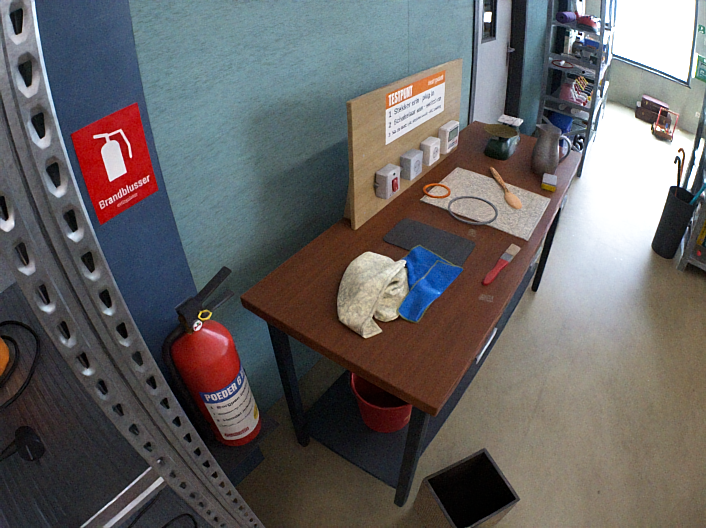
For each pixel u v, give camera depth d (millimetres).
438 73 1441
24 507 298
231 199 1249
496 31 2745
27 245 205
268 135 1270
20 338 498
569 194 3211
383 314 1053
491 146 1740
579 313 2197
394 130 1339
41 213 208
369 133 1232
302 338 1057
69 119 617
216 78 1029
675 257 2522
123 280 850
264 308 1119
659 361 1848
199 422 1037
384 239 1323
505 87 3312
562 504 1366
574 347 2013
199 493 438
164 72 896
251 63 1099
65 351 248
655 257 2536
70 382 442
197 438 403
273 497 1516
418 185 1582
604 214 2976
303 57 1248
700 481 1230
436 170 1673
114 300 275
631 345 1967
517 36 3002
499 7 2659
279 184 1396
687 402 1601
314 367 2039
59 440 376
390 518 1430
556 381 1864
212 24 939
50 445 368
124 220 803
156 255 905
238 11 981
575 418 1685
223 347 934
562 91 3208
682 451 1395
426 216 1420
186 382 951
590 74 2989
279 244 1512
